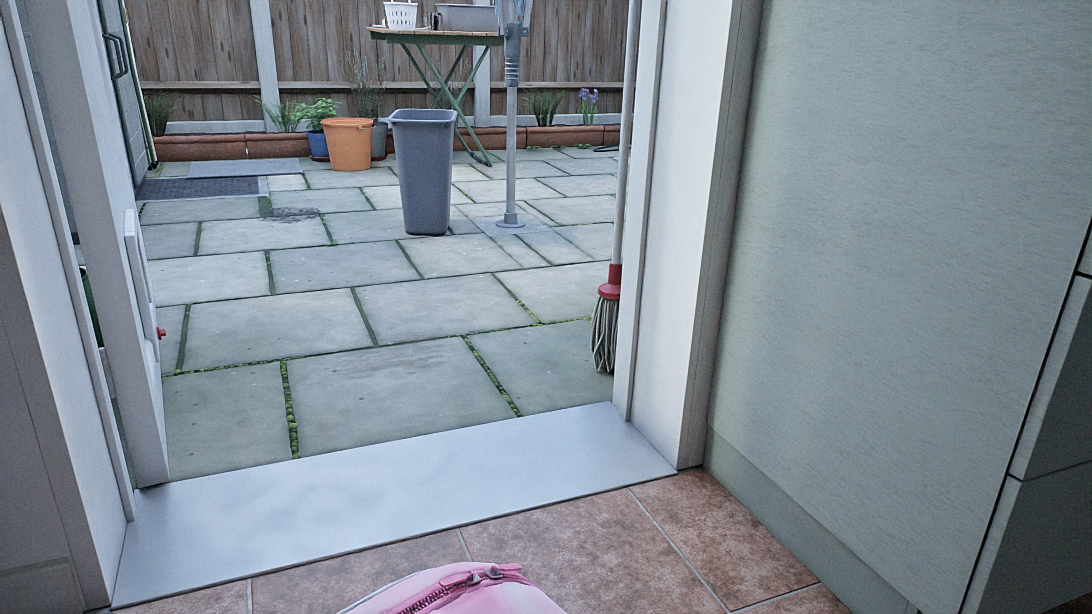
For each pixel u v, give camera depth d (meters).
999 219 0.764
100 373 1.076
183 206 3.030
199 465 1.333
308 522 1.188
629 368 1.471
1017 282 0.754
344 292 2.172
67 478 0.927
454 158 4.252
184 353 1.768
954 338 0.832
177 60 4.096
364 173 3.768
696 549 1.166
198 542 1.135
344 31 4.381
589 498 1.280
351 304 2.088
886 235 0.905
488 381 1.679
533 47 4.877
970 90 0.777
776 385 1.142
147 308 1.481
